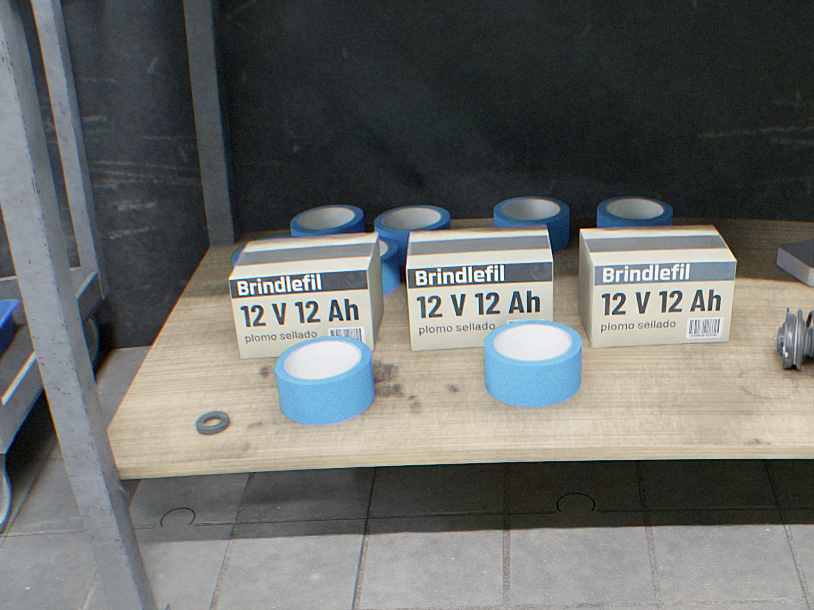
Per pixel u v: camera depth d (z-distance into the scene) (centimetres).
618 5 130.9
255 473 133.2
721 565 124.0
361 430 105.9
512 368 107.3
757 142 147.0
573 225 146.3
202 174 132.5
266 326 113.5
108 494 97.3
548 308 116.9
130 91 128.8
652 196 151.7
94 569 118.0
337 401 105.2
